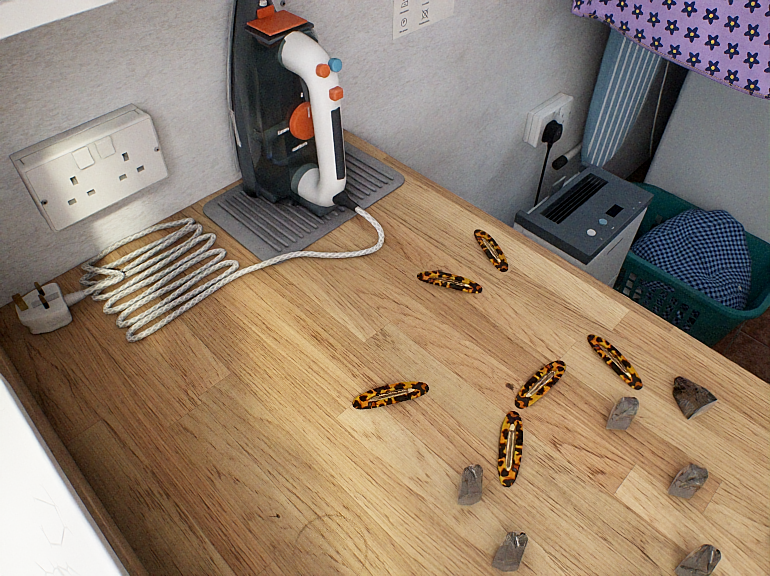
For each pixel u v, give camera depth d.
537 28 1.181
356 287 0.673
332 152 0.661
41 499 0.276
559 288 0.676
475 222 0.754
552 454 0.532
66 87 0.572
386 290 0.671
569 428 0.551
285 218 0.751
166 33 0.619
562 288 0.676
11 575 0.251
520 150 1.438
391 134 1.016
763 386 0.584
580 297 0.666
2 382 0.322
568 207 1.444
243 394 0.573
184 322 0.634
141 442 0.535
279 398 0.570
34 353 0.602
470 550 0.473
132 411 0.557
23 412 0.318
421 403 0.569
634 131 2.053
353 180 0.807
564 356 0.609
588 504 0.500
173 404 0.564
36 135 0.576
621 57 1.377
